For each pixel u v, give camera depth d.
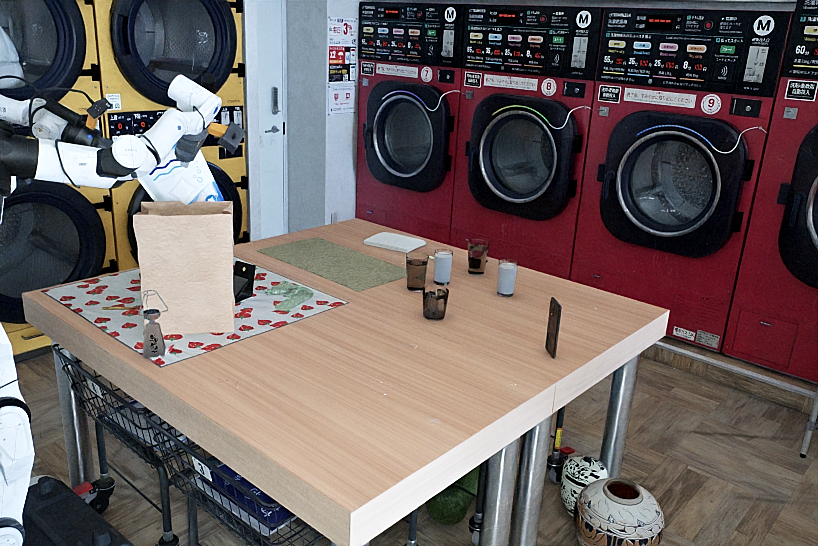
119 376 1.894
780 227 3.291
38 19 3.566
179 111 1.732
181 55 4.221
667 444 3.038
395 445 1.545
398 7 4.588
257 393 1.731
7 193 1.516
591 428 3.132
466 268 2.709
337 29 4.735
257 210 4.294
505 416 1.693
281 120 5.106
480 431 1.619
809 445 3.084
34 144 1.515
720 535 2.495
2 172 1.478
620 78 3.704
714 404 3.392
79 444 2.417
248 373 1.826
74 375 2.338
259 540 1.791
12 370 1.825
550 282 2.602
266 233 5.266
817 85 3.127
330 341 2.033
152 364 1.848
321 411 1.665
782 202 3.282
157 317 1.865
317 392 1.750
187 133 1.769
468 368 1.912
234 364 1.870
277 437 1.553
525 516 2.099
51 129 1.989
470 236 4.615
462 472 1.605
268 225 5.261
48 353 3.566
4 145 1.481
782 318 3.436
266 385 1.771
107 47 3.381
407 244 2.900
